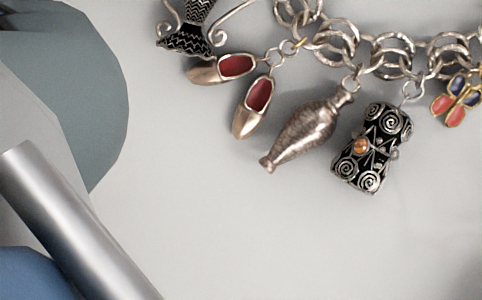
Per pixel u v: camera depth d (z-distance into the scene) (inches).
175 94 10.56
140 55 10.54
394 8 10.29
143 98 10.59
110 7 10.49
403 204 10.54
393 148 10.19
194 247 10.75
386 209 10.56
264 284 10.75
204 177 10.65
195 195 10.68
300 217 10.63
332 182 10.56
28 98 2.08
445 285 10.62
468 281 10.59
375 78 10.40
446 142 10.43
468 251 10.55
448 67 10.33
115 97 4.79
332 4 10.33
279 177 10.59
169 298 10.84
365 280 10.67
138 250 10.80
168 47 10.15
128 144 10.66
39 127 2.06
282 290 10.74
